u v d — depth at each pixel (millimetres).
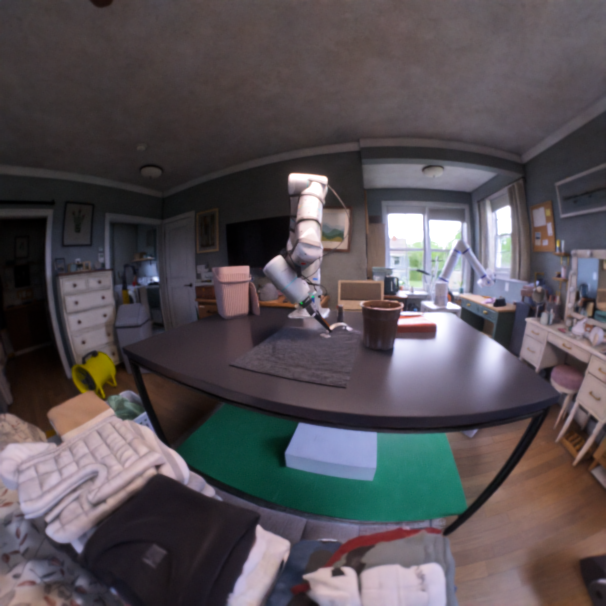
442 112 1122
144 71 539
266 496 616
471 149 1474
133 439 311
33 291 1639
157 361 567
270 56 743
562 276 931
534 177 1144
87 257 1681
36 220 1521
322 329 931
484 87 635
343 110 1348
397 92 1029
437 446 799
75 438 208
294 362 613
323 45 663
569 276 841
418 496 535
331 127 1618
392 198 3242
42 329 1691
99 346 1590
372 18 401
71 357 1338
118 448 260
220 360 620
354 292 2047
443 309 2042
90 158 1140
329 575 94
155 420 707
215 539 129
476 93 738
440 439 843
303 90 1108
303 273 1157
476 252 2859
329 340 793
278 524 365
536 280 1401
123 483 180
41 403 678
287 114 1408
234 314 1141
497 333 1707
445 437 846
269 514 403
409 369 531
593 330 432
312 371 556
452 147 1547
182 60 593
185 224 2727
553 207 971
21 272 1275
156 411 1322
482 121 1026
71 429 251
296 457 770
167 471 295
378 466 761
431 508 449
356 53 709
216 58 671
